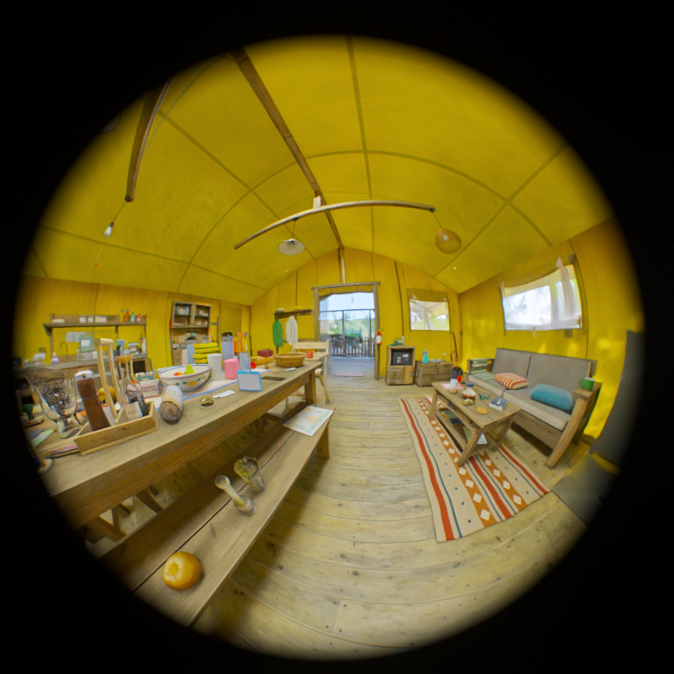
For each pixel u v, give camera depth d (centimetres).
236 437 93.8
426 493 32.8
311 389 102.8
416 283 249.9
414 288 253.3
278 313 325.0
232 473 27.0
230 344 65.5
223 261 167.6
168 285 109.6
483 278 111.7
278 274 306.5
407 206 80.4
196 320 191.0
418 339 261.9
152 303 88.8
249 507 13.8
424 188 49.0
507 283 59.9
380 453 84.1
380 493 44.9
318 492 50.5
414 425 110.8
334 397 210.6
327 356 166.3
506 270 55.0
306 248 255.4
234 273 215.3
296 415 81.1
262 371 78.5
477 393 66.5
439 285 230.9
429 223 98.6
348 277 294.7
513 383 44.4
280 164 47.9
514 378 46.6
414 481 46.2
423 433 94.0
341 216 172.8
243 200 81.1
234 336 322.6
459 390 85.3
